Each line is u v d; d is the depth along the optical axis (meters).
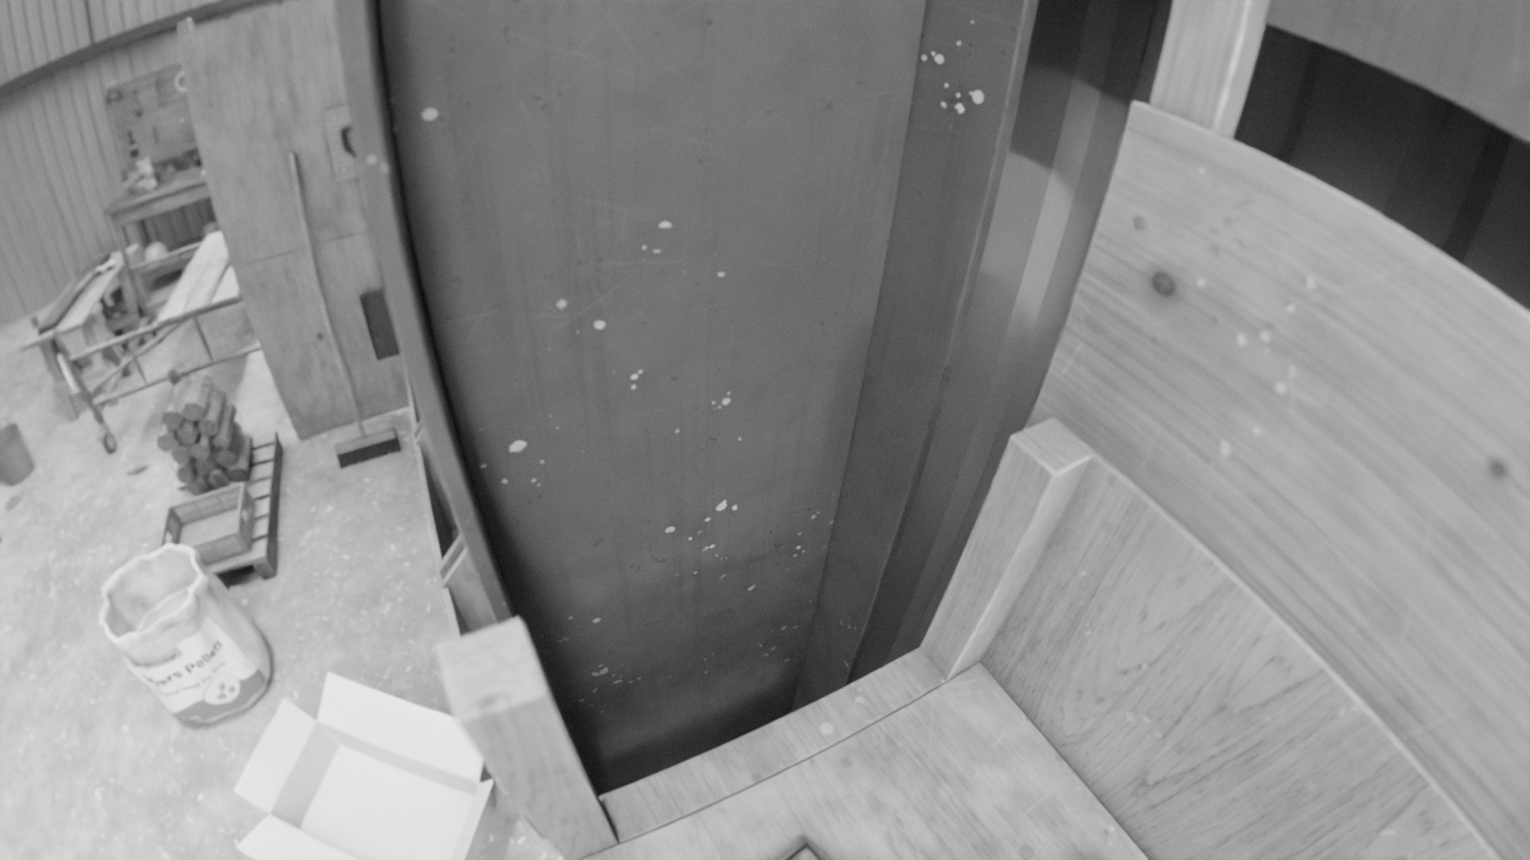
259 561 1.992
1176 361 0.346
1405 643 0.232
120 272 2.985
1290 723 0.302
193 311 2.404
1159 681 0.400
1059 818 0.461
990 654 0.576
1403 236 0.201
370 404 2.770
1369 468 0.245
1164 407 0.362
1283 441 0.292
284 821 1.316
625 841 0.442
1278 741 0.310
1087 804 0.470
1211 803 0.364
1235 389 0.314
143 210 3.432
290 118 1.868
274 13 1.596
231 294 2.511
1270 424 0.297
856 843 0.449
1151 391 0.368
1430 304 0.198
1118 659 0.434
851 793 0.484
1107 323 0.386
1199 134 0.286
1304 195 0.243
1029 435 0.430
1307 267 0.254
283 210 2.055
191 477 2.084
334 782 1.519
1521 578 0.167
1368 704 0.254
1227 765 0.349
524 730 0.274
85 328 2.482
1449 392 0.197
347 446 2.515
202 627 1.422
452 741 1.511
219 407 2.122
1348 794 0.260
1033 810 0.469
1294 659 0.298
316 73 1.825
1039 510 0.423
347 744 1.592
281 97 1.800
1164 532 0.377
